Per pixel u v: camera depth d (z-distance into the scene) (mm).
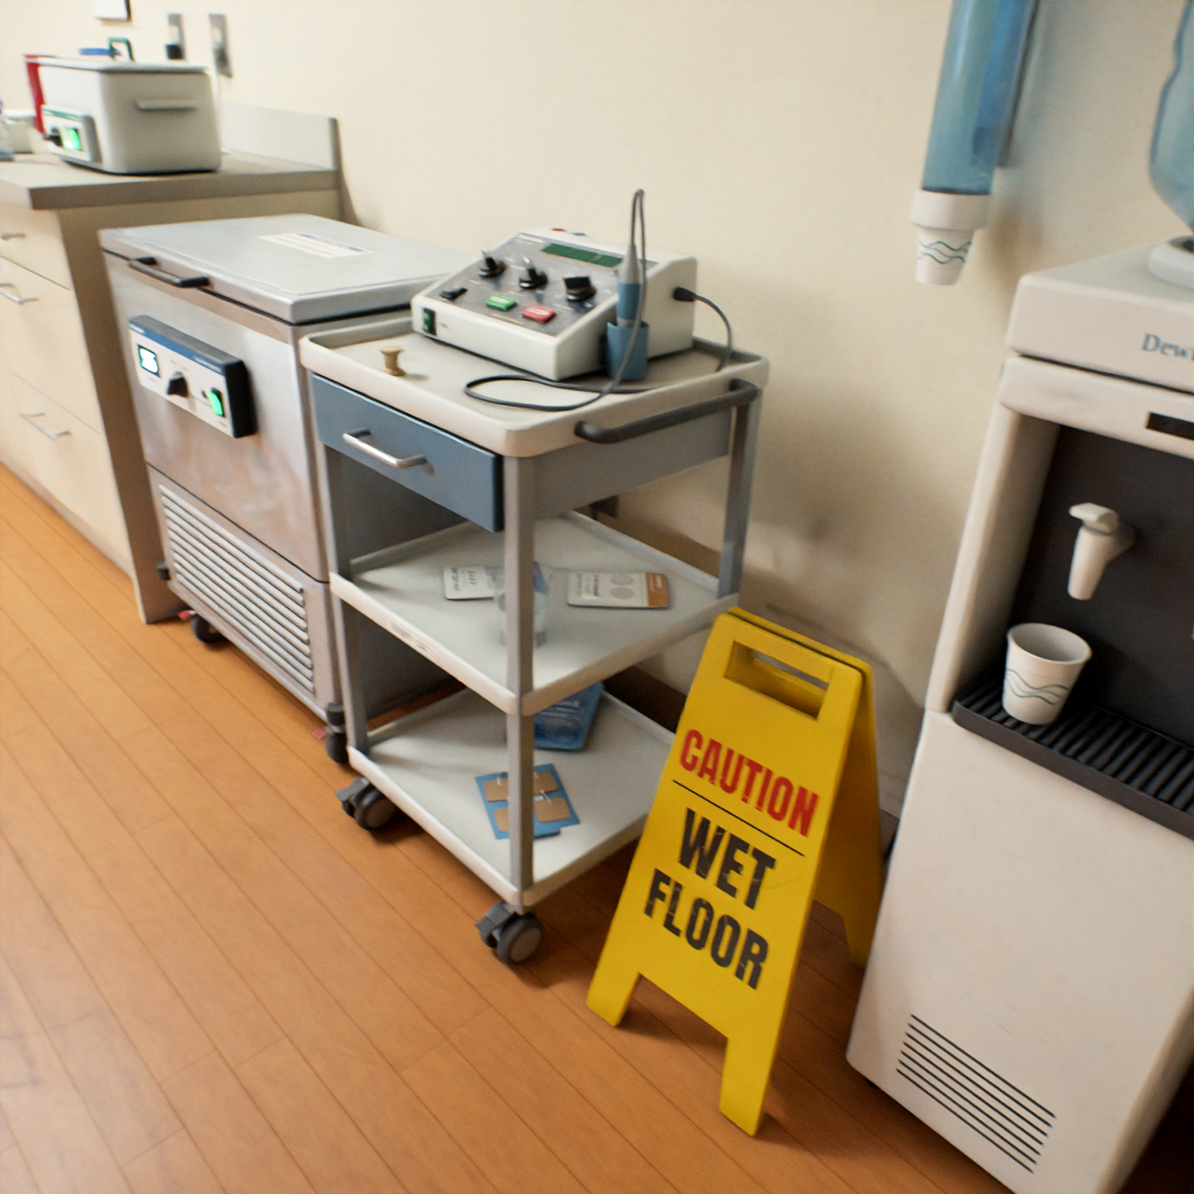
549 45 1595
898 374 1332
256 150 2321
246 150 2354
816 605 1560
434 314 1343
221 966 1411
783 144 1349
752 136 1379
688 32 1401
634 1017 1359
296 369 1398
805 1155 1196
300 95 2153
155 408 1839
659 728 1693
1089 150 1083
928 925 1088
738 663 1222
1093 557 854
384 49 1898
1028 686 916
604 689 2024
